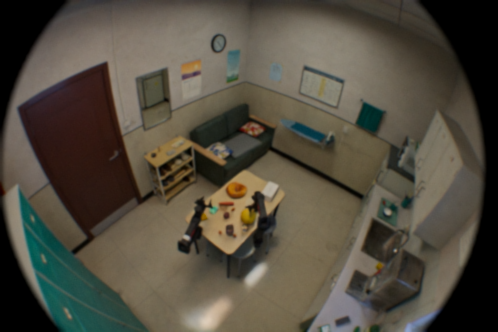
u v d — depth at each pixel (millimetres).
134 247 2452
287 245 2685
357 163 3113
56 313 391
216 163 2963
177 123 2913
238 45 3069
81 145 1824
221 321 1901
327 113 3050
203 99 3099
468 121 1078
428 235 1041
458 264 664
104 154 2140
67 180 1809
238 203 2217
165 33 2011
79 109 1635
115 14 1407
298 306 2060
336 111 2937
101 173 2198
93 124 1855
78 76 1451
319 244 2702
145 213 2875
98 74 1641
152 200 3064
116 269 2171
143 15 1658
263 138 3678
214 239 1885
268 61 3199
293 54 2876
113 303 1320
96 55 1510
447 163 947
